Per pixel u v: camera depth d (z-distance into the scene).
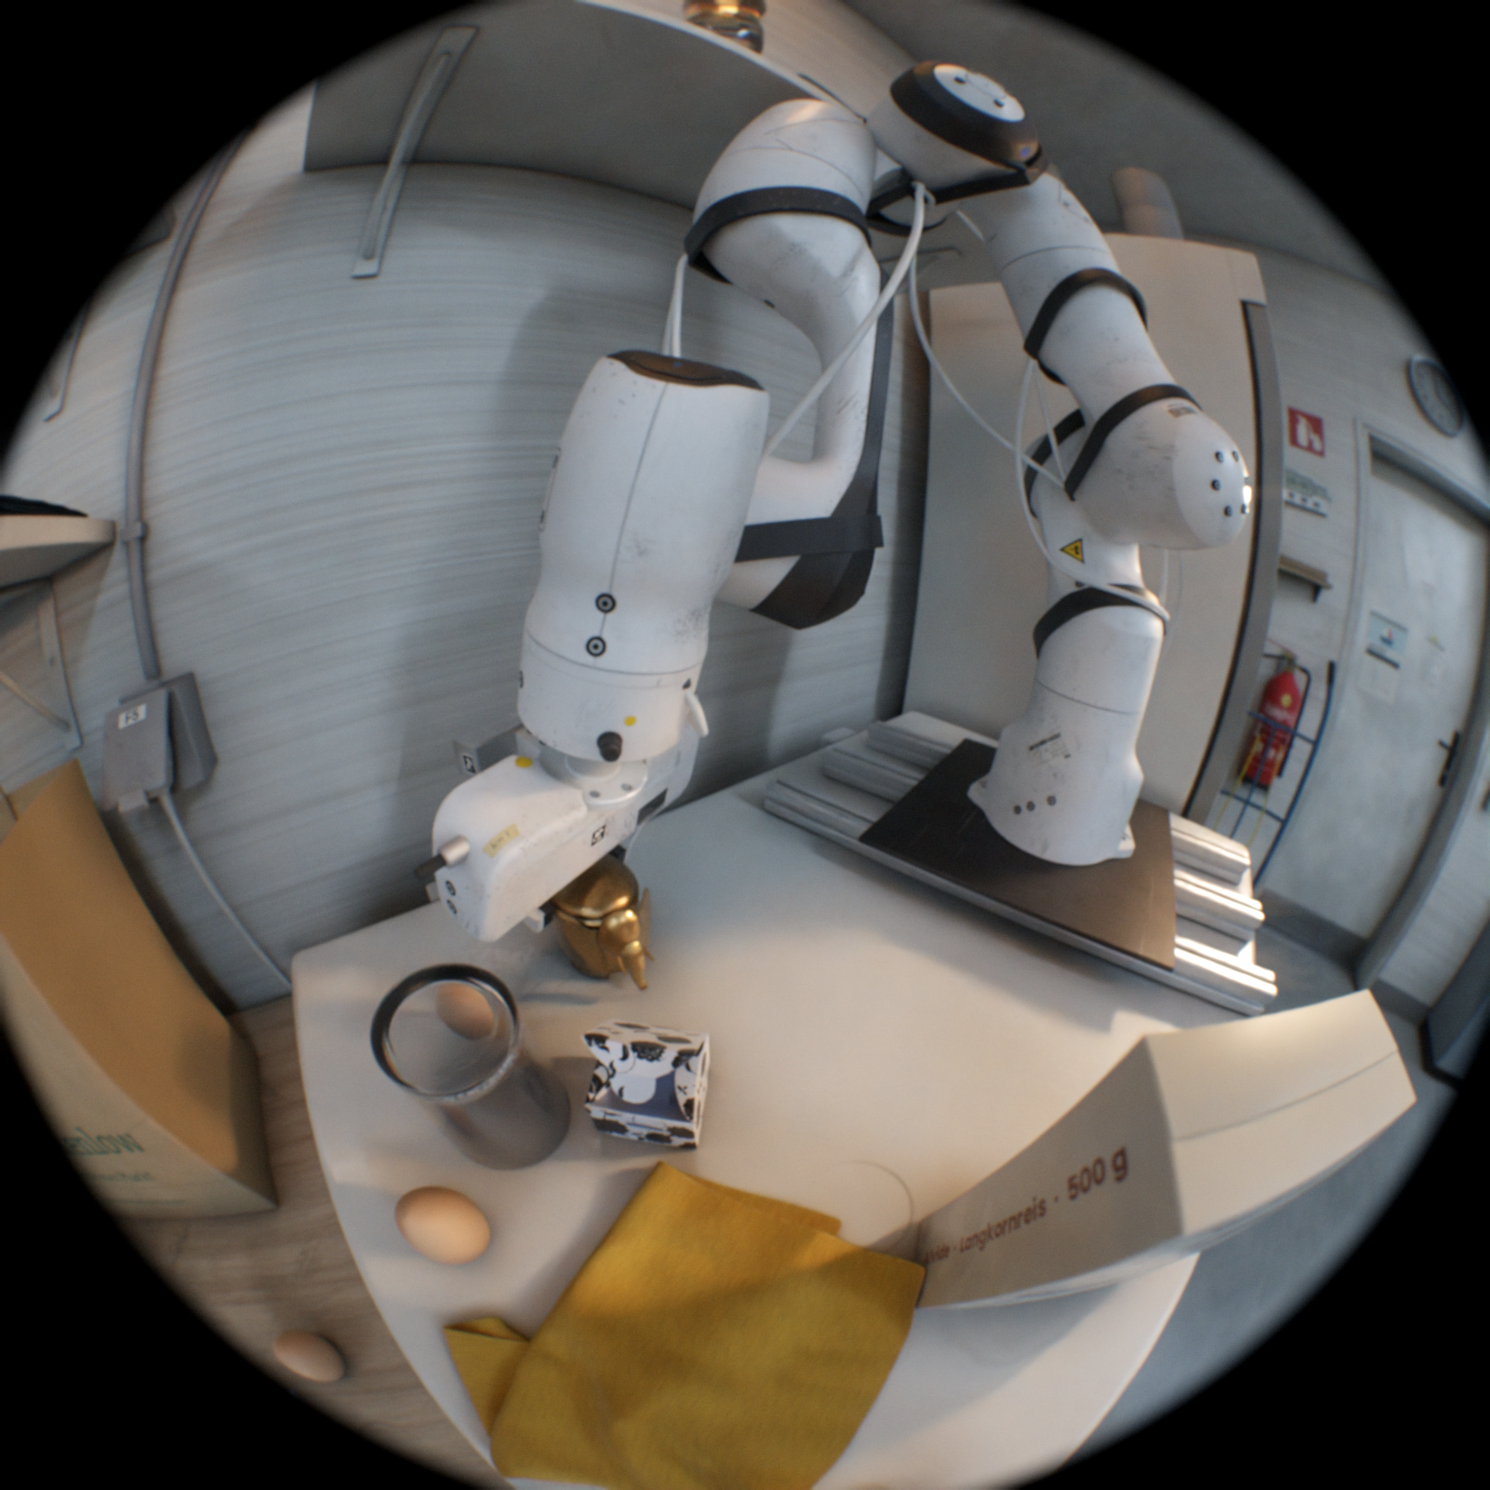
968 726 0.789
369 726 0.361
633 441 0.148
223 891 0.274
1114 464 0.243
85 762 0.139
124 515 0.125
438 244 0.212
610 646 0.190
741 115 0.165
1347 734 0.844
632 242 0.322
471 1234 0.116
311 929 0.353
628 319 0.369
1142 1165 0.054
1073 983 0.294
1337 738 0.886
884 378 0.227
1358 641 0.740
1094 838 0.364
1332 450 0.537
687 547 0.175
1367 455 0.411
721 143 0.208
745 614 0.623
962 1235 0.112
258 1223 0.097
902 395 0.674
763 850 0.457
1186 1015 0.238
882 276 0.198
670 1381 0.071
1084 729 0.342
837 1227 0.159
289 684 0.295
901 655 0.919
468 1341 0.070
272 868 0.314
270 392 0.188
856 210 0.170
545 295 0.305
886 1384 0.070
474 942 0.325
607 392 0.143
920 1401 0.056
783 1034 0.278
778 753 0.763
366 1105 0.182
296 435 0.224
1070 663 0.340
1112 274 0.165
